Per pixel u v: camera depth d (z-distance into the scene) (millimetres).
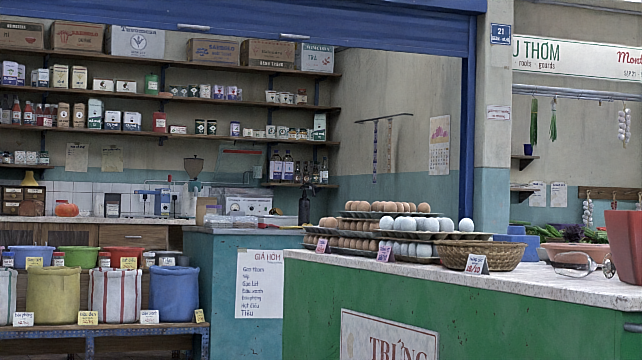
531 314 2191
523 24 9292
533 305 2185
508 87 6184
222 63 7897
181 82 8031
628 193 9703
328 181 8496
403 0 5900
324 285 3284
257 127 8274
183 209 7637
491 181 6128
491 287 2345
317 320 3330
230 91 7940
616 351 1925
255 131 8158
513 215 9223
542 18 9374
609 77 7424
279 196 8341
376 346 2890
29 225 7013
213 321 5676
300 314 3475
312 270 3385
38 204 7155
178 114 8018
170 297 5620
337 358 3166
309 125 8453
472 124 6203
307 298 3419
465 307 2451
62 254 5715
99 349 5762
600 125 9615
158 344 5895
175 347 5934
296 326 3507
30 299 5401
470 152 6195
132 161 7871
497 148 6148
